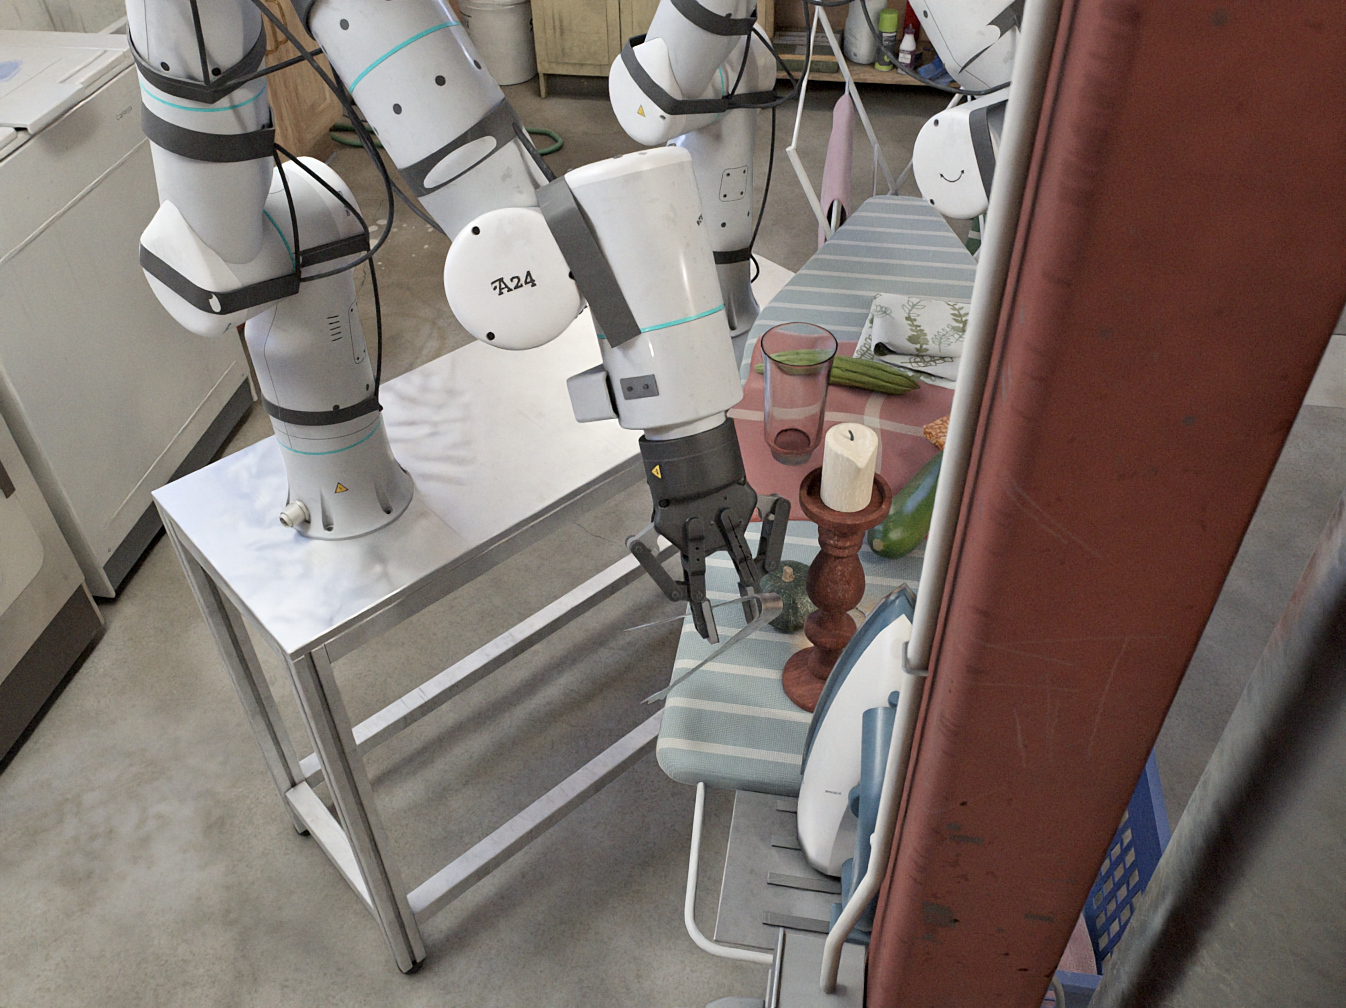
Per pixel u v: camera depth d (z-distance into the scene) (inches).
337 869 73.92
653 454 33.51
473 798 77.77
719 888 72.44
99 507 87.85
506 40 167.20
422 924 70.97
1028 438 12.71
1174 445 12.40
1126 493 12.94
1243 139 10.16
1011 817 17.29
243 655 64.42
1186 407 12.07
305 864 74.24
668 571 93.80
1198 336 11.50
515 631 81.86
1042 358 12.03
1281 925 17.34
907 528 43.90
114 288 87.14
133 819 77.01
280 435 51.38
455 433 59.88
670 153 31.14
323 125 144.94
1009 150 11.96
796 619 41.39
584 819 76.39
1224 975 18.87
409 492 55.91
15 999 67.86
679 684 40.79
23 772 80.03
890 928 20.77
